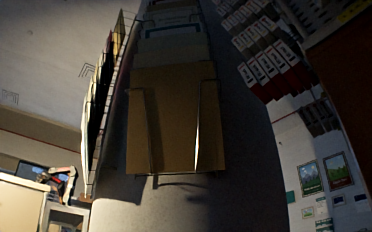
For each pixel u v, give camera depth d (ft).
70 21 9.769
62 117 18.919
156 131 1.940
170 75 2.004
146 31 2.478
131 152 1.967
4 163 19.833
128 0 8.714
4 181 4.191
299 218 15.419
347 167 12.380
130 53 3.401
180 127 1.889
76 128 20.645
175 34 2.253
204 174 1.911
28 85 14.641
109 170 2.450
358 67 0.683
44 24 9.718
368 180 0.589
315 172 14.966
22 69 12.948
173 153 1.865
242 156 2.026
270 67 1.306
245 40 1.602
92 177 25.448
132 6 9.081
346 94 0.705
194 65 1.954
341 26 0.767
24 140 21.627
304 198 15.456
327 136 14.364
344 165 12.628
